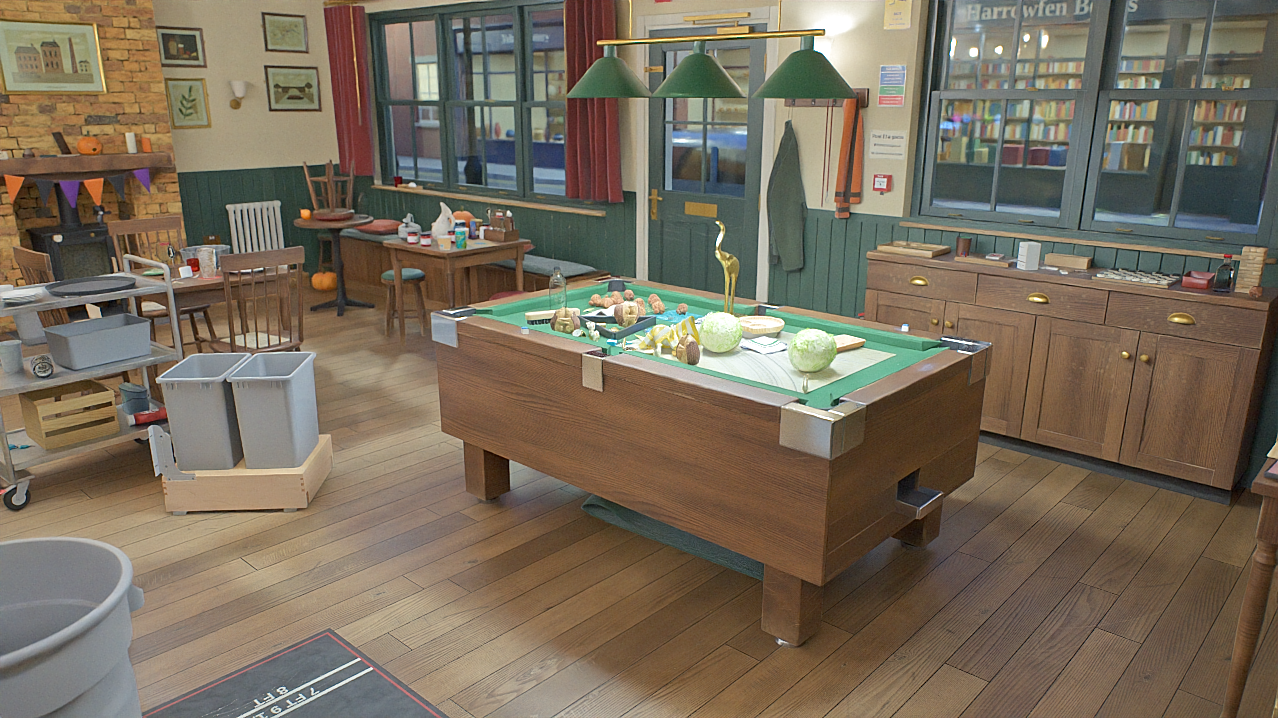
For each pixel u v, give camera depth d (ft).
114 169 21.930
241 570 10.826
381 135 26.911
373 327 22.162
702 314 12.537
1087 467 13.799
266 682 8.743
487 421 11.735
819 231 17.136
